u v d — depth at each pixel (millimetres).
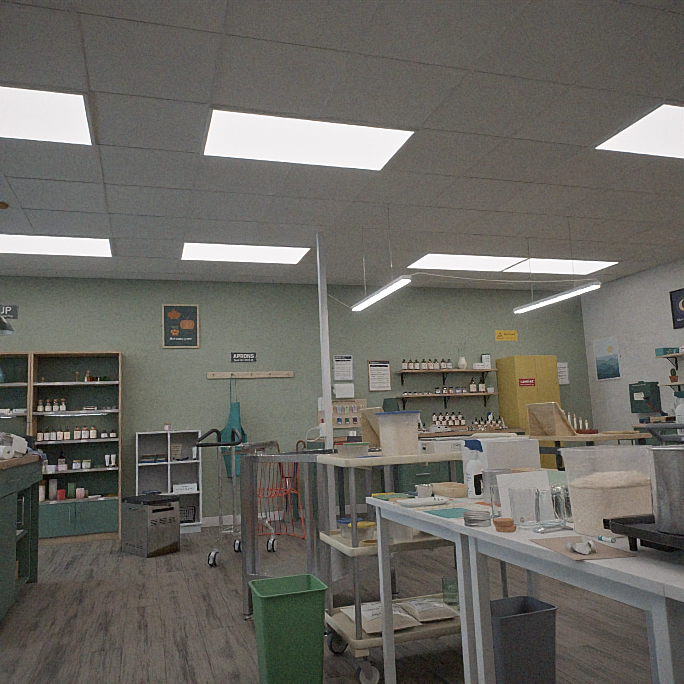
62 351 6280
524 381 7714
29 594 4149
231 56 2886
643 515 1351
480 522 1658
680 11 2707
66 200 4544
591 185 4715
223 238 5606
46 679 2668
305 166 4139
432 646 2854
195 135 3638
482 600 1675
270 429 7125
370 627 2525
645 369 7572
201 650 2937
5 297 6484
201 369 6986
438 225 5511
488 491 2084
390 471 3748
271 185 4436
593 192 4865
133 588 4185
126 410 6687
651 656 1955
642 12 2702
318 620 2400
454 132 3739
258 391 7145
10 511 3503
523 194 4840
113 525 6204
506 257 6660
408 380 7727
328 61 2960
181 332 6965
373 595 3749
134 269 6519
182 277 6944
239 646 2969
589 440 4741
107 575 4612
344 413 7400
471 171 4347
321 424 5293
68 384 6255
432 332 7919
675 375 6950
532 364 7784
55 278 6657
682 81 3283
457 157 4105
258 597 2399
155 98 3210
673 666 1061
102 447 6553
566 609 3310
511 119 3616
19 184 4222
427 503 2120
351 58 2938
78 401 6545
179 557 5160
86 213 4826
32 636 3260
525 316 8372
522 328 8331
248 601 3370
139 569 4768
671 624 1071
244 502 3441
